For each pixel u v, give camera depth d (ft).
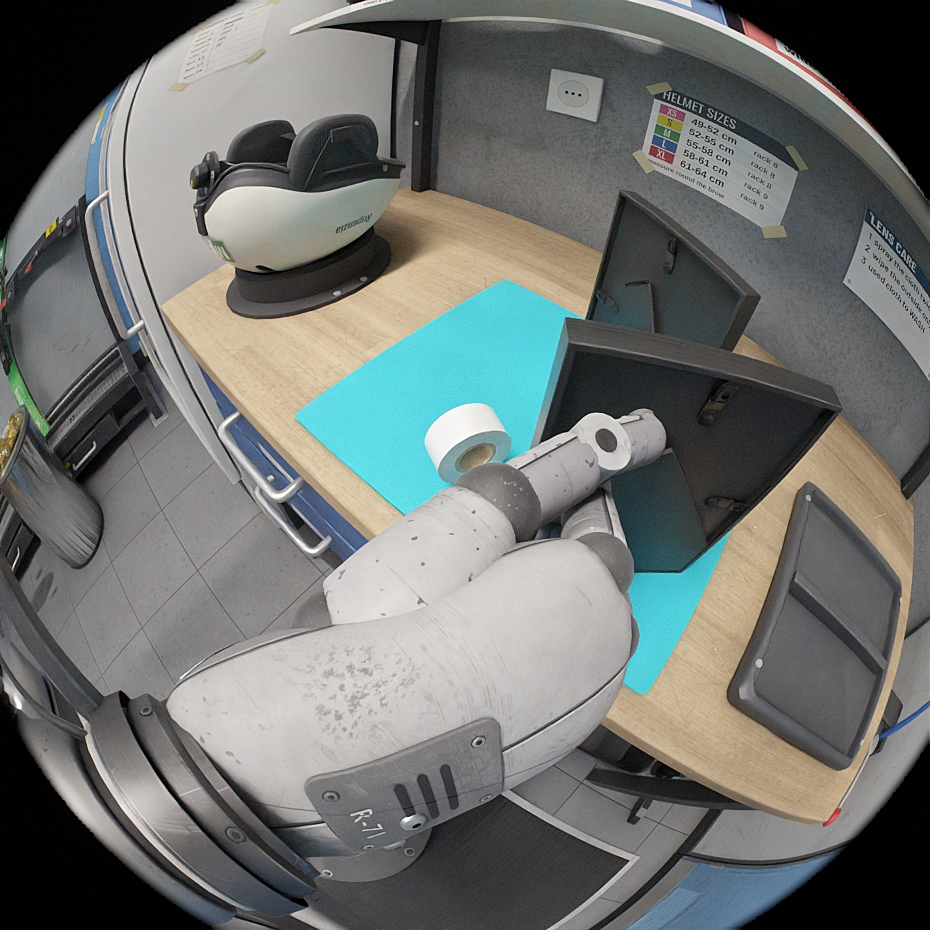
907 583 0.937
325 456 1.088
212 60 0.649
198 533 3.782
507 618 0.258
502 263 1.697
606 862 2.277
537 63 1.257
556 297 1.574
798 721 0.705
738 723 0.745
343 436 1.112
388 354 1.299
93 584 3.203
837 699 0.717
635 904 1.624
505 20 1.052
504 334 1.390
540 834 2.503
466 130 1.822
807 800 0.539
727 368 0.445
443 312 1.460
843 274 1.070
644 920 1.245
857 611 0.876
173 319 1.423
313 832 0.181
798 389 0.448
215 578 3.549
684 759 0.707
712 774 0.675
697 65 0.790
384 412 1.166
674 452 0.584
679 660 0.846
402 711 0.215
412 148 1.951
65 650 2.597
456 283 1.576
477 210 2.046
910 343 0.902
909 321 0.845
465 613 0.256
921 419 1.023
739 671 0.793
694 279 0.712
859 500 1.152
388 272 1.604
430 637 0.241
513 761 0.259
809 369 1.499
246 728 0.182
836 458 1.258
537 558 0.297
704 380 0.477
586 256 1.820
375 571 0.270
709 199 1.345
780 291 1.390
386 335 1.371
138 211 1.146
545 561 0.295
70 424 3.517
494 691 0.240
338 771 0.189
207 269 1.763
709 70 0.774
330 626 0.250
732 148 1.071
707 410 0.516
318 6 0.694
